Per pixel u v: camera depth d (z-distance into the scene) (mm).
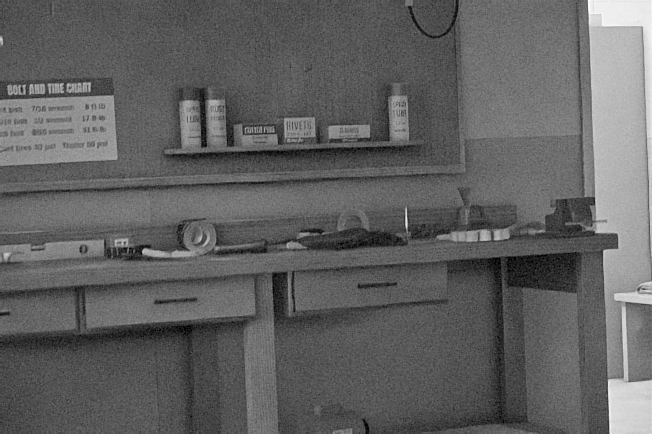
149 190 5250
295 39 5421
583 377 5232
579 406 5927
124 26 5180
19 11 5042
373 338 5584
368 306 4879
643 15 8059
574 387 5917
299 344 5471
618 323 8030
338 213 5524
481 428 5464
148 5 5211
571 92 5896
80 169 5127
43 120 5074
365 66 5527
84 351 5169
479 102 5741
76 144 5118
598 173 7971
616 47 8004
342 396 5539
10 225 5067
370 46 5534
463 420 5731
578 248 5121
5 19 5024
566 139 5890
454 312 5711
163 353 5276
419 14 5609
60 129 5097
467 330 5733
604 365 5246
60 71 5097
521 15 5806
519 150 5810
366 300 4855
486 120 5754
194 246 4962
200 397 5254
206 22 5292
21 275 4399
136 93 5199
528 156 5826
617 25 8278
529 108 5825
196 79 5281
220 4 5311
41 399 5114
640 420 6717
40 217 5105
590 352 5224
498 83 5772
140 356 5244
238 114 5342
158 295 4590
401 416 5631
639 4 8086
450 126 5664
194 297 4589
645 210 8086
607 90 7986
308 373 5486
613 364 8021
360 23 5518
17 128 5041
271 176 5388
